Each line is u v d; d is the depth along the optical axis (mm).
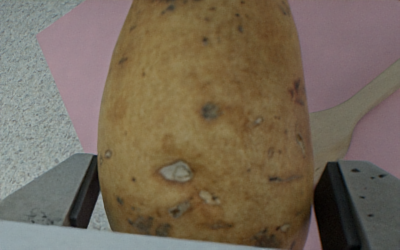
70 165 102
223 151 69
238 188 72
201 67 67
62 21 491
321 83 312
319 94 310
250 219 75
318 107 307
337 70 309
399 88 284
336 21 323
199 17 67
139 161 77
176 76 69
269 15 67
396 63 279
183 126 70
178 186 76
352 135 288
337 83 306
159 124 72
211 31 66
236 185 72
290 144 72
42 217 87
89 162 101
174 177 76
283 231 78
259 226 76
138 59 74
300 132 75
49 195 93
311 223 282
